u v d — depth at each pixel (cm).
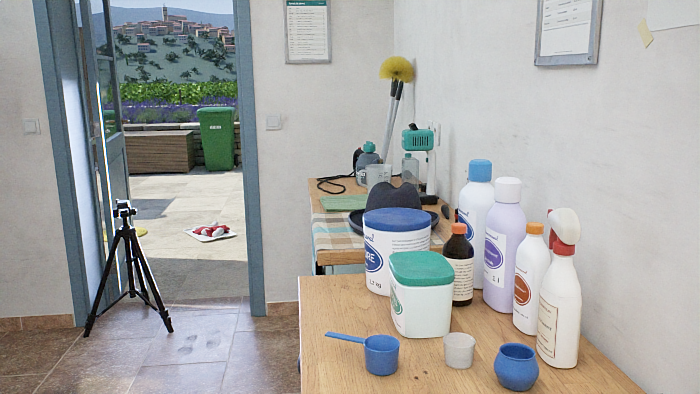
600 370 89.2
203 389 240.4
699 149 72.4
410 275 98.8
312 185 223.2
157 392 238.7
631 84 86.4
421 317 99.2
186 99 2192.9
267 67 283.2
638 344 87.0
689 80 73.8
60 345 281.8
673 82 76.9
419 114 233.5
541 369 89.7
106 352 273.9
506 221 106.5
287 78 285.4
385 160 272.5
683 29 74.6
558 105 110.3
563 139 108.7
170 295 342.9
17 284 294.6
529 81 123.5
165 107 1565.7
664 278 80.2
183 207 568.9
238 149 827.1
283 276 308.5
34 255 292.2
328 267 141.1
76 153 289.3
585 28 98.3
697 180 73.0
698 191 72.8
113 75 377.3
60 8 276.4
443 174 198.6
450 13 182.9
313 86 287.6
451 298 100.0
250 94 284.1
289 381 245.5
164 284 361.0
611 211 93.0
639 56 84.2
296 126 291.2
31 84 273.8
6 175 282.0
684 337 76.5
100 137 314.0
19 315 298.3
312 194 206.7
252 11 276.6
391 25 284.8
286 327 297.4
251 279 307.0
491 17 145.6
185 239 458.6
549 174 115.3
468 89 166.8
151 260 408.1
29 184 284.0
